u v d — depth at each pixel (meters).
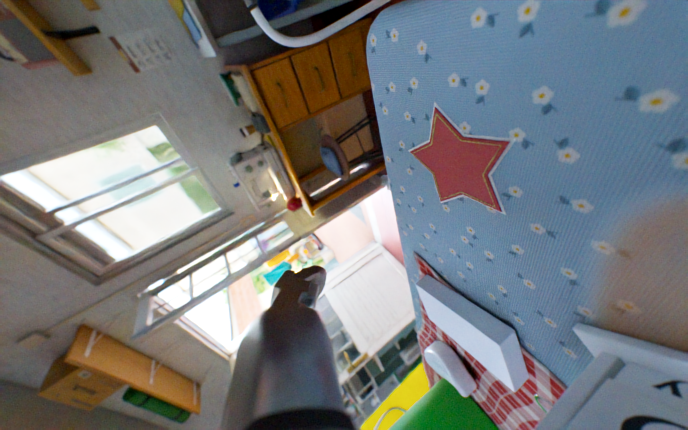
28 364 1.694
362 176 1.779
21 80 1.206
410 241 0.310
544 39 0.108
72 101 1.293
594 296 0.149
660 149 0.099
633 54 0.092
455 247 0.235
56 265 1.536
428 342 0.466
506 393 0.306
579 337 0.164
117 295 1.761
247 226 2.020
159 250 1.799
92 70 1.281
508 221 0.168
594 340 0.156
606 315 0.150
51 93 1.255
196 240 1.861
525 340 0.222
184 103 1.492
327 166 1.685
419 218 0.262
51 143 1.319
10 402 1.647
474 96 0.143
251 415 0.075
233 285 8.299
